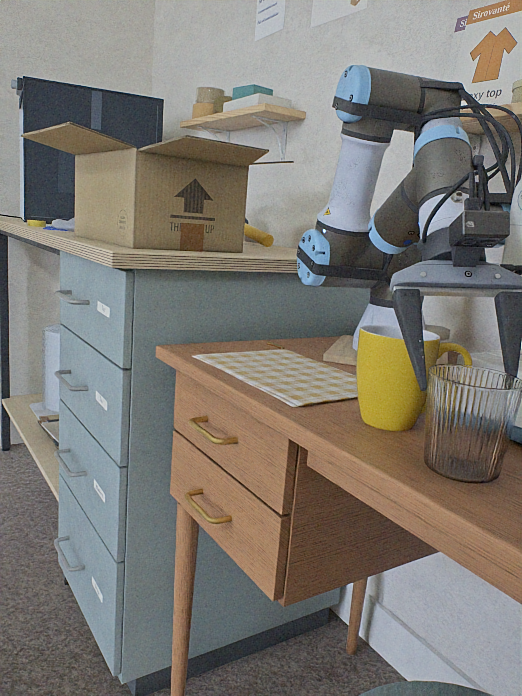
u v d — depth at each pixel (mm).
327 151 1446
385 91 790
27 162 1750
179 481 971
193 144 936
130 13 2234
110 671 1241
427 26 1167
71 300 1116
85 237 1185
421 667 1247
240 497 800
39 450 1791
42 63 2111
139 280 967
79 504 1273
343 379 834
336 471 670
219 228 1090
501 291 591
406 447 598
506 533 440
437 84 817
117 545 1062
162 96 2258
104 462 1099
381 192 1297
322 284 918
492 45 1007
